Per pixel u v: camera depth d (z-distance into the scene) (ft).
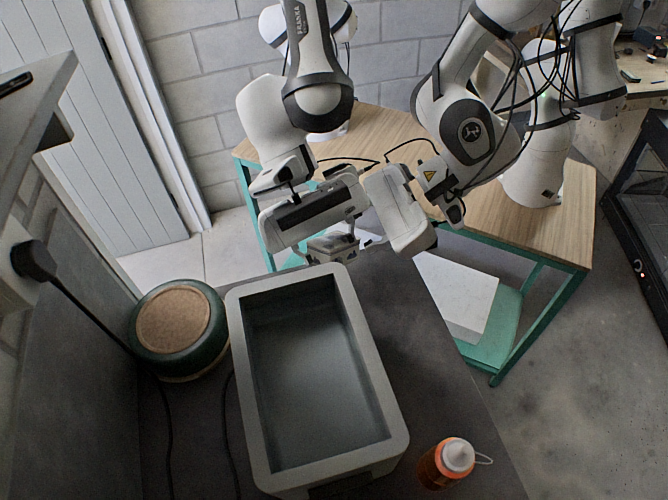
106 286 2.118
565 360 4.945
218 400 2.108
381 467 1.480
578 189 3.223
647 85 4.733
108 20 3.793
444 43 5.700
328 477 1.281
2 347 1.184
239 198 6.945
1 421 1.063
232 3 4.447
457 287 4.844
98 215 5.652
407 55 5.709
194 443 1.955
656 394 4.476
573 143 7.929
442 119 1.848
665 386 4.526
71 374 1.523
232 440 1.965
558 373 4.839
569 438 4.285
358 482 1.409
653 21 6.179
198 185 6.425
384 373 1.515
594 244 6.189
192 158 6.019
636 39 5.815
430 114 1.953
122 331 2.176
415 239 2.010
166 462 1.869
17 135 0.875
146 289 6.014
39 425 1.203
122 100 4.475
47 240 1.612
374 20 5.142
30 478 1.058
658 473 3.838
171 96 5.141
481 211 3.091
